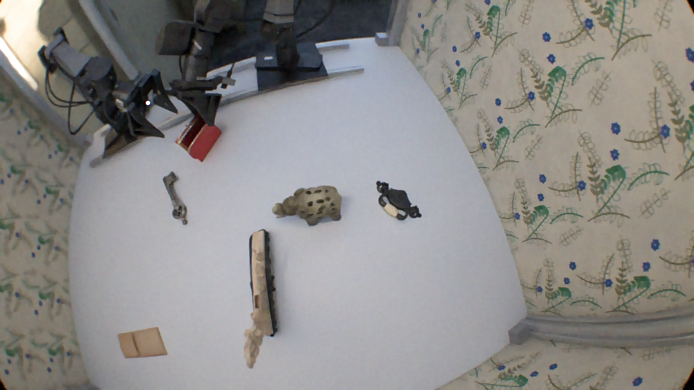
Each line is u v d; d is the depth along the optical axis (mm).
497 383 232
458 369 321
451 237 426
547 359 204
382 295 382
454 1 345
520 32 239
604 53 108
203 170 458
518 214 383
